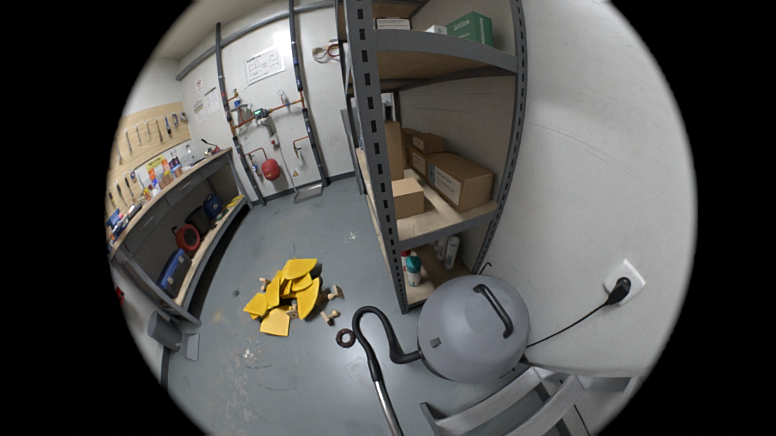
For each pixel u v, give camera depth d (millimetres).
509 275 507
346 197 1678
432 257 879
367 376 485
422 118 855
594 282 194
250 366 402
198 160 978
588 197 207
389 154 491
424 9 399
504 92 332
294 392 368
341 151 1867
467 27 223
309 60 1134
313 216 1456
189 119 745
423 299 693
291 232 1288
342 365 520
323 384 433
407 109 1013
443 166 497
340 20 466
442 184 535
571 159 228
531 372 285
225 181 1431
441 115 672
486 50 199
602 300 163
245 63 816
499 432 188
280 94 1166
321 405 346
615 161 129
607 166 149
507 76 296
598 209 187
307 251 1102
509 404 221
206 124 940
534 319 385
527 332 265
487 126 447
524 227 413
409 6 412
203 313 541
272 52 896
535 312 383
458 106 541
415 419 319
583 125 174
